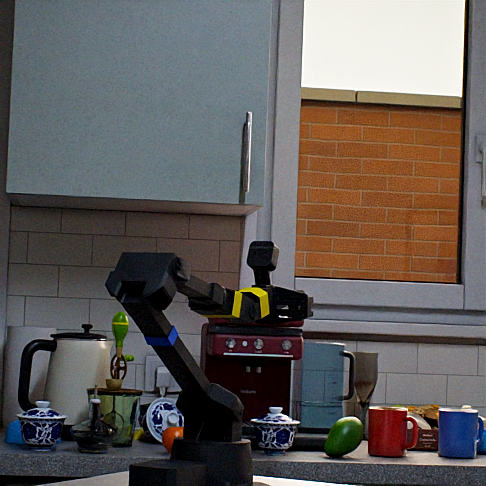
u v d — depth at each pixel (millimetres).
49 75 2786
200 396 2047
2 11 3087
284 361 2864
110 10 2807
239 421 2087
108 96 2799
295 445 2708
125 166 2796
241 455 2057
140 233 3107
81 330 3081
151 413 2743
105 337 2804
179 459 2054
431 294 3228
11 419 2927
